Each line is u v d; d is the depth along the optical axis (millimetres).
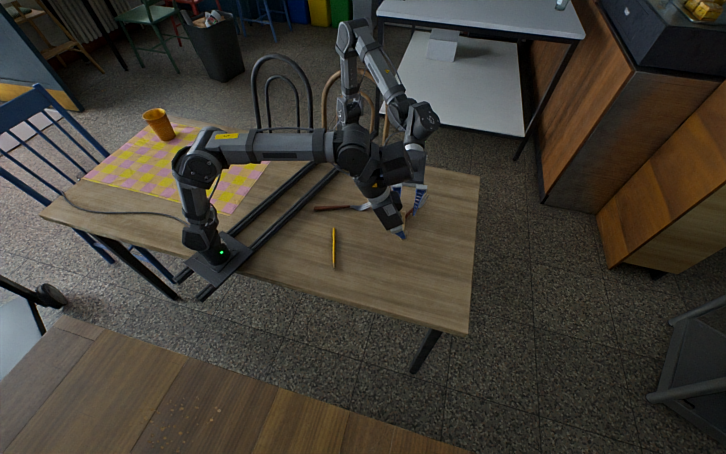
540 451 1226
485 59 2894
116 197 1036
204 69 3146
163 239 933
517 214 2001
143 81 2974
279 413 460
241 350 1445
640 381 1393
